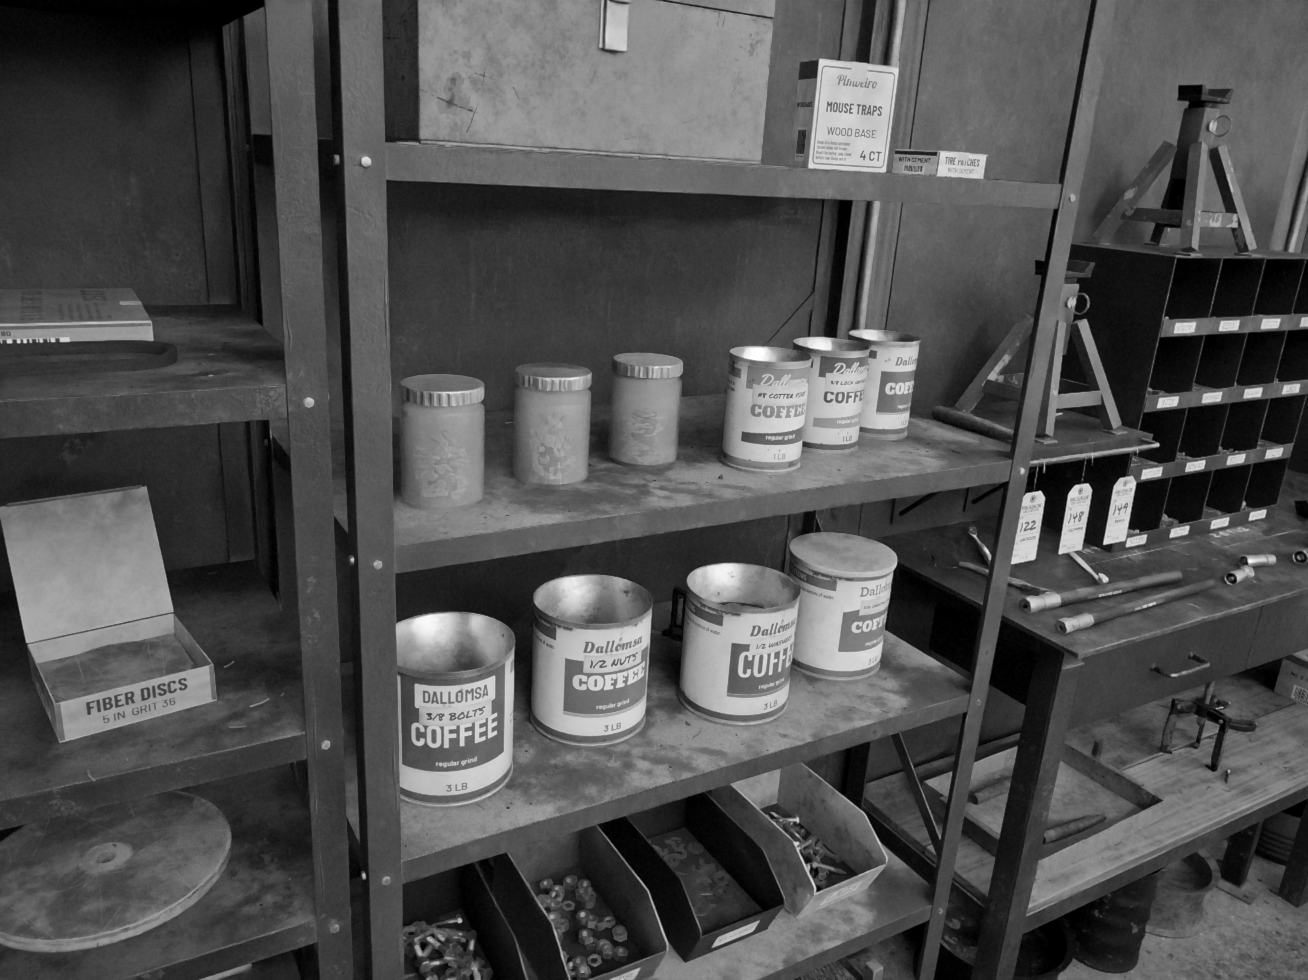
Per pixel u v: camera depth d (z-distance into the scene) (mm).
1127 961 2184
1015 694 1765
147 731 949
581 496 1117
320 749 974
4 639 1100
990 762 2158
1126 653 1695
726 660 1330
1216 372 2003
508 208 1381
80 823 1135
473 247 1373
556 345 1480
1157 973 2194
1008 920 1752
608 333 1518
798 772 1746
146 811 1161
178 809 1168
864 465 1301
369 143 829
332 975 1062
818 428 1324
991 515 2102
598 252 1469
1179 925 2306
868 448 1382
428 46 895
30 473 1188
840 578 1443
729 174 1012
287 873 1094
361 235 848
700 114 1067
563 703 1274
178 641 1080
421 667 1249
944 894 1606
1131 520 2047
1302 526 2168
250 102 1153
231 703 1005
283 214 812
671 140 1058
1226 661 1880
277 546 1326
